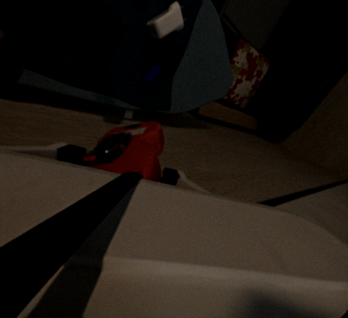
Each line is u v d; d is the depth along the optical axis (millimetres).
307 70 861
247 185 346
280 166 607
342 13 777
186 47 377
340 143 911
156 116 601
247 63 843
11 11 231
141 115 538
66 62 292
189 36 365
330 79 805
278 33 945
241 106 1045
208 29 378
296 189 438
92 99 347
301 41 874
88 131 303
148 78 355
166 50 360
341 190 608
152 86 392
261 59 888
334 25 778
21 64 268
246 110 1121
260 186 367
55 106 350
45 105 337
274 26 883
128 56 331
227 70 472
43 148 78
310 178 606
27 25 248
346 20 744
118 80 349
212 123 945
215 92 499
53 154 82
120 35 306
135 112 545
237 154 538
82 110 387
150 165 95
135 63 345
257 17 803
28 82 285
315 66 837
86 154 96
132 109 405
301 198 392
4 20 233
